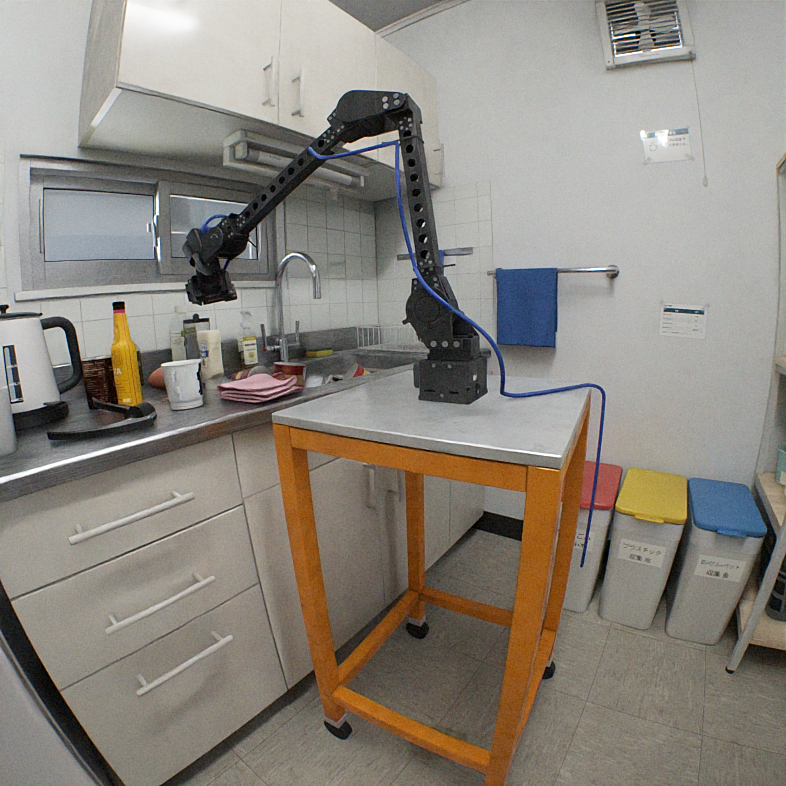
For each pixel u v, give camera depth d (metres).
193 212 1.112
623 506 1.035
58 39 0.648
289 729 0.800
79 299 0.855
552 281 1.296
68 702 0.436
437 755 0.732
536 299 1.338
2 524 0.388
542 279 1.315
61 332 0.826
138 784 0.511
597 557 1.106
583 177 1.221
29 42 0.596
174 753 0.583
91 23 0.674
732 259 1.000
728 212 0.974
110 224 0.938
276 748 0.742
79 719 0.446
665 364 1.193
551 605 0.869
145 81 0.605
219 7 0.679
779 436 0.995
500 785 0.545
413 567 1.060
